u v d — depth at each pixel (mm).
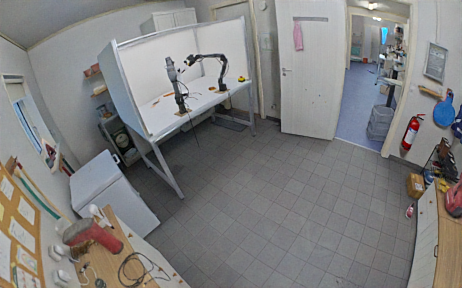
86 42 1689
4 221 190
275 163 2215
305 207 1638
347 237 1268
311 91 2107
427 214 898
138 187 2164
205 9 2515
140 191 2100
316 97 2122
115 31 1981
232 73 2374
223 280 1173
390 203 1381
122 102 1405
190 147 2752
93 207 756
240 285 1124
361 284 879
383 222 1251
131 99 1157
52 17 809
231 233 1539
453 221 564
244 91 3210
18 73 682
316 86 2034
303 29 1671
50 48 1251
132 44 1695
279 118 2928
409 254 872
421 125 1338
